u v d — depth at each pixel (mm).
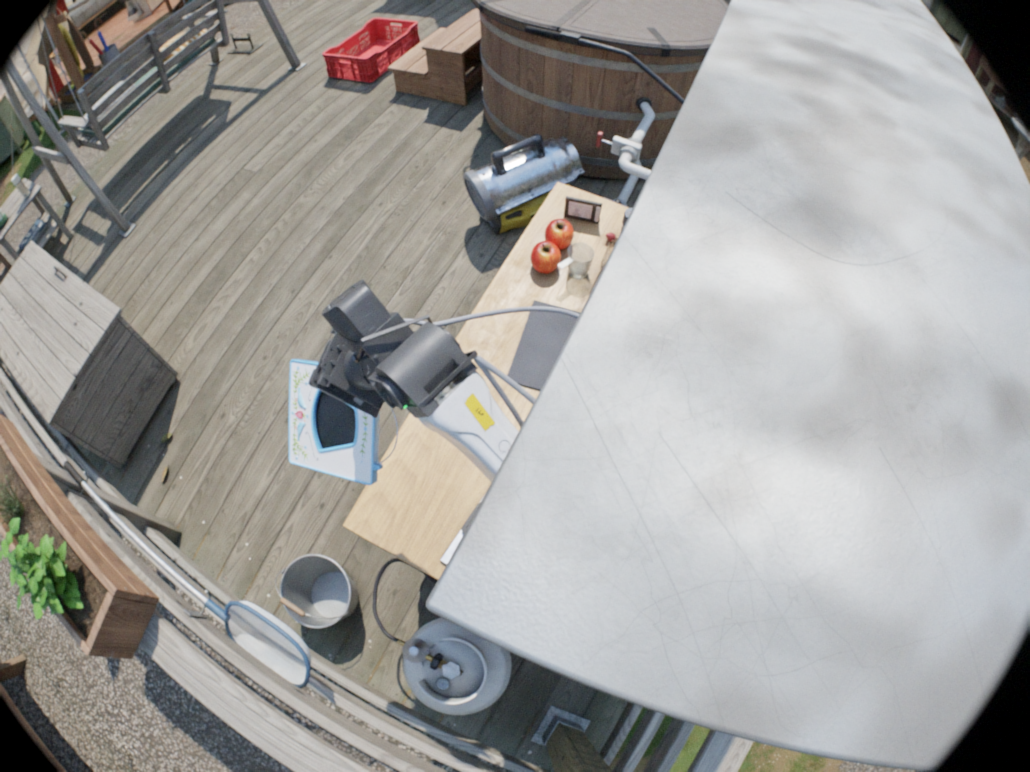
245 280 2332
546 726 1511
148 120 3133
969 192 224
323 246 2399
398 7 3615
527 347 1148
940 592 134
